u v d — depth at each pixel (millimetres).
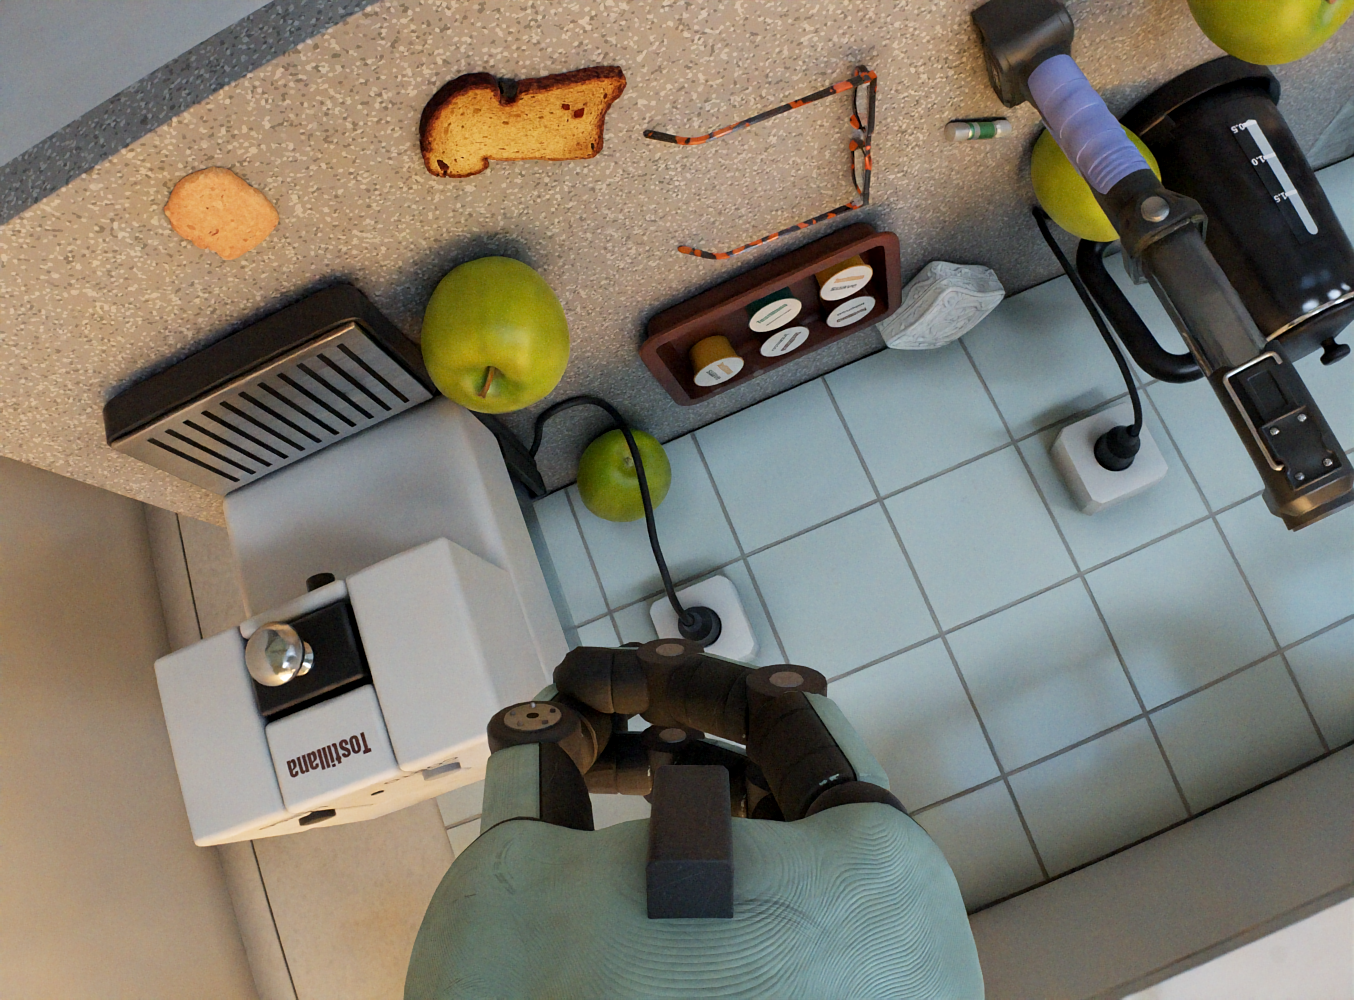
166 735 946
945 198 664
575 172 493
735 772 257
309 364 502
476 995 142
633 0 389
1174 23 536
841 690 842
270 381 502
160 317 466
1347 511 775
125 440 495
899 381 895
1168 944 496
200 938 859
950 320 789
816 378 914
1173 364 643
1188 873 608
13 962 651
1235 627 777
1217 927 486
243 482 599
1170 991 450
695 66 445
